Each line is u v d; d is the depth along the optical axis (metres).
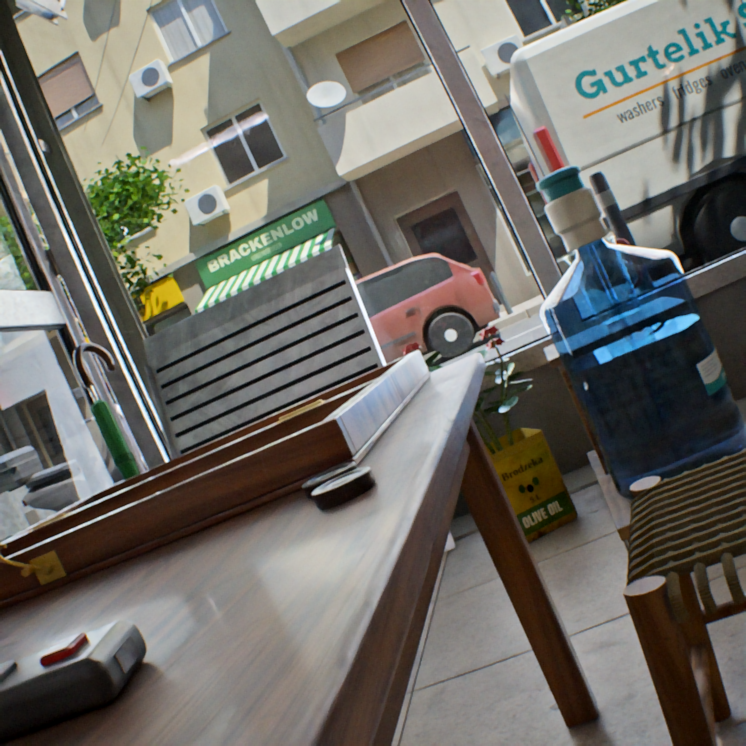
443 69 2.149
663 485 0.812
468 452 0.949
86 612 0.429
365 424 0.595
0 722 0.244
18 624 0.487
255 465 0.542
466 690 1.247
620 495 1.563
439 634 1.528
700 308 2.134
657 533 0.694
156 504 0.558
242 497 0.546
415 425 0.605
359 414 0.591
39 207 2.394
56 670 0.247
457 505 2.313
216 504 0.550
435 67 2.179
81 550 0.573
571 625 1.308
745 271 2.084
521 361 2.216
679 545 0.647
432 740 1.135
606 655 1.152
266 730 0.180
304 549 0.355
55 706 0.243
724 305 2.122
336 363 2.216
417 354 0.970
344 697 0.195
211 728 0.194
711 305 2.128
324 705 0.186
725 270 2.093
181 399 2.337
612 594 1.351
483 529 0.990
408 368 0.869
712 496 0.715
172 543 0.553
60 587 0.576
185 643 0.284
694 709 0.588
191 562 0.446
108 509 0.815
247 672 0.226
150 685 0.250
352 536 0.340
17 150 2.385
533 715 1.080
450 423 0.552
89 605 0.447
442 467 0.450
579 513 1.862
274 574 0.332
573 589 1.451
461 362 0.997
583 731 0.983
